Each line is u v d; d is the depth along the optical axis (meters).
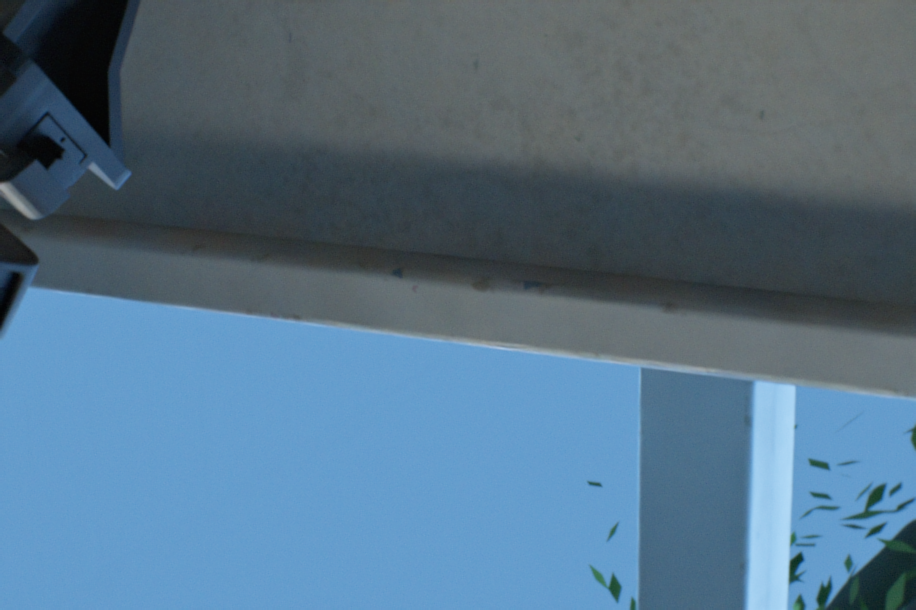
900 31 0.757
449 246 0.864
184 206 0.917
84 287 0.918
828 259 0.792
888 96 0.765
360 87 0.863
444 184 0.857
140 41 0.906
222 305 0.887
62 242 0.917
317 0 0.862
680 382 0.989
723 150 0.800
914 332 0.756
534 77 0.827
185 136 0.908
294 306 0.871
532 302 0.821
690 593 1.015
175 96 0.905
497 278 0.831
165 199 0.921
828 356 0.772
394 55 0.852
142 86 0.911
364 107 0.865
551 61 0.822
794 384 0.783
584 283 0.821
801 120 0.783
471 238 0.858
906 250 0.777
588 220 0.833
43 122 0.470
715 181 0.805
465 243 0.860
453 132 0.850
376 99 0.861
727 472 0.990
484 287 0.830
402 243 0.873
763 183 0.796
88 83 0.503
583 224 0.834
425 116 0.853
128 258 0.903
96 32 0.501
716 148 0.801
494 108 0.839
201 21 0.889
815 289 0.798
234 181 0.902
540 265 0.847
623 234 0.828
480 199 0.852
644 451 1.007
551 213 0.839
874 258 0.784
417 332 0.848
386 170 0.868
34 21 0.489
